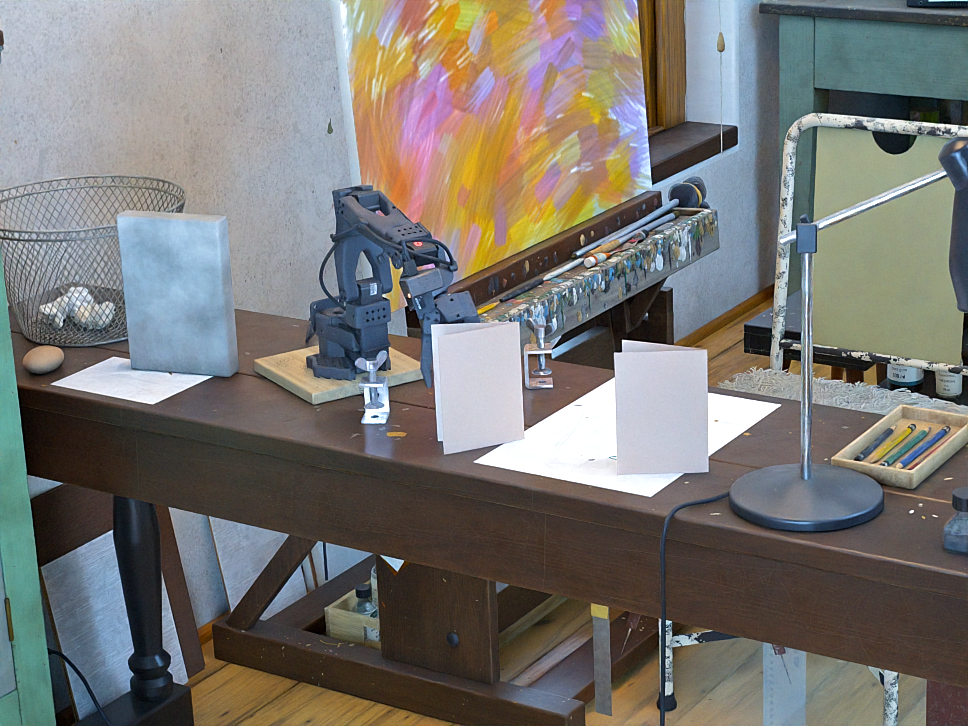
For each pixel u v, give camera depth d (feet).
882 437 8.656
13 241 10.659
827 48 17.223
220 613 12.910
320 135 13.057
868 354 11.930
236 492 9.361
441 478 8.648
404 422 9.150
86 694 11.631
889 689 10.921
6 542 9.527
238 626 12.365
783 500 8.021
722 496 8.214
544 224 11.855
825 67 17.279
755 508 8.011
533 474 8.548
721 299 17.806
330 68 13.044
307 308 13.188
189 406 9.444
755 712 11.664
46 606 11.464
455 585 11.534
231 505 9.399
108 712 11.433
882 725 11.477
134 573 11.288
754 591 8.093
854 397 11.764
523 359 9.841
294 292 13.060
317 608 12.707
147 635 11.430
